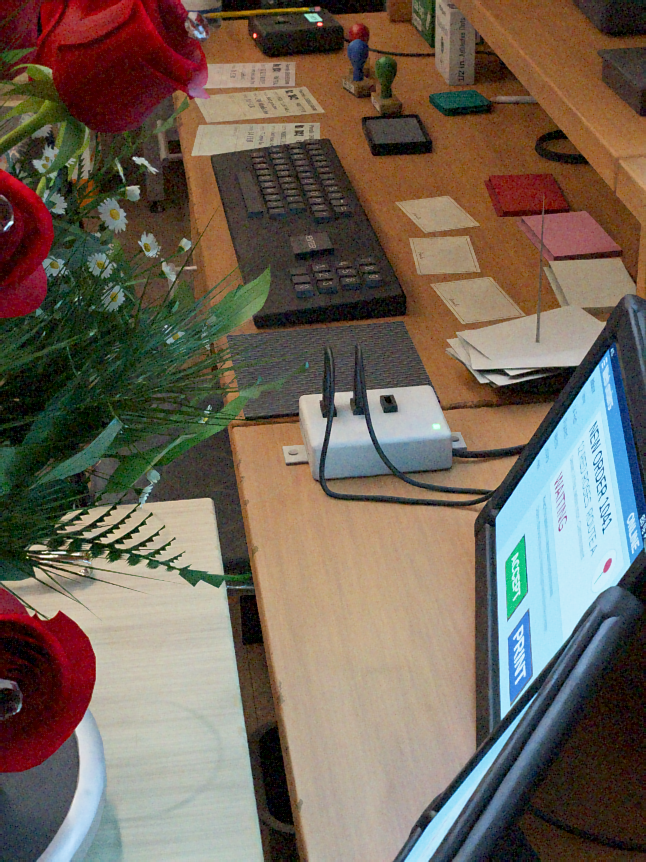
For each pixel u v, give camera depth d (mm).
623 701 906
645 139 1181
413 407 1162
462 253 1495
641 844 800
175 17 575
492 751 719
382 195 1638
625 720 891
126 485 612
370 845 809
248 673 2193
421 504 1101
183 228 3672
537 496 965
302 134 1817
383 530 1072
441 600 999
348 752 873
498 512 1028
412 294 1415
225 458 1789
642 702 905
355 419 1148
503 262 1475
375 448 1105
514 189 1626
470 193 1637
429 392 1182
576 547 860
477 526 1039
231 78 2023
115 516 1096
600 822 820
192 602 1003
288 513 1094
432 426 1136
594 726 887
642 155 1152
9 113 764
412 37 2178
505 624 913
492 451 1150
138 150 4172
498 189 1627
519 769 595
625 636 675
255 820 830
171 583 1023
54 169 595
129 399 570
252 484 1130
